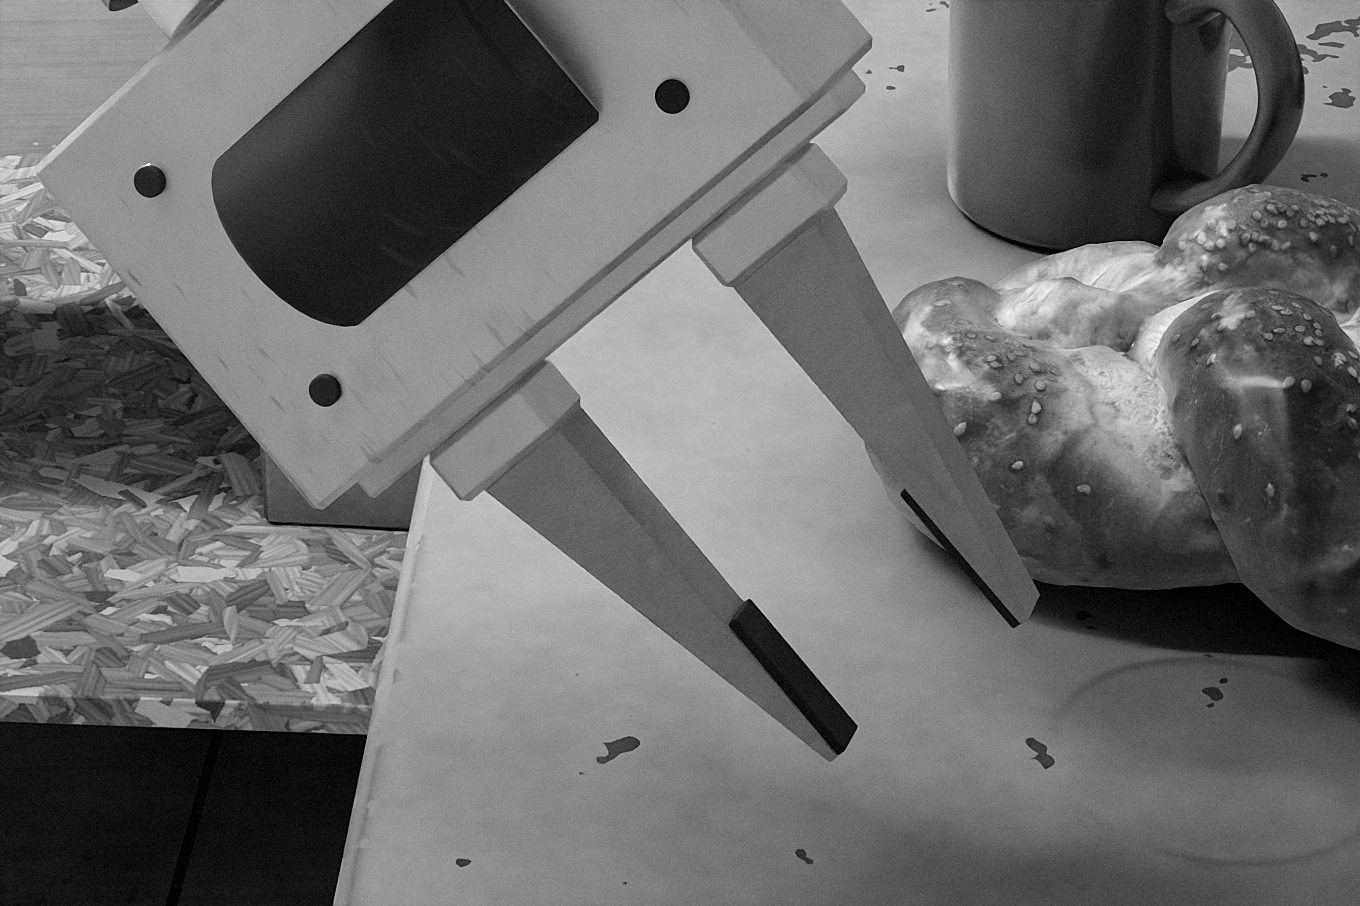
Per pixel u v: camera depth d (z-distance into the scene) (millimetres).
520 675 752
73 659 1927
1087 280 835
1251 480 726
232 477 2104
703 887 684
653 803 710
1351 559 716
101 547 2033
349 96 592
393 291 611
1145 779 715
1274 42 876
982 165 931
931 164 981
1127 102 905
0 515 2068
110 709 1899
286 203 597
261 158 602
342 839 2125
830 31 611
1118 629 765
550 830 702
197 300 626
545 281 603
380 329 616
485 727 735
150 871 2099
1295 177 970
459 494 636
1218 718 734
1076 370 778
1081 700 741
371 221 594
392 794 714
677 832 701
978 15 914
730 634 628
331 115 594
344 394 621
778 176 603
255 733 2228
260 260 601
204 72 616
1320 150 986
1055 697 742
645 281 919
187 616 1965
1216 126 930
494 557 796
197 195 622
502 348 609
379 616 1962
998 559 609
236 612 1968
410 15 589
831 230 611
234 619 1961
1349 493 718
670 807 708
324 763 2197
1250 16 877
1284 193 813
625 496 632
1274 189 815
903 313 795
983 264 925
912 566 790
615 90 592
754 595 780
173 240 625
